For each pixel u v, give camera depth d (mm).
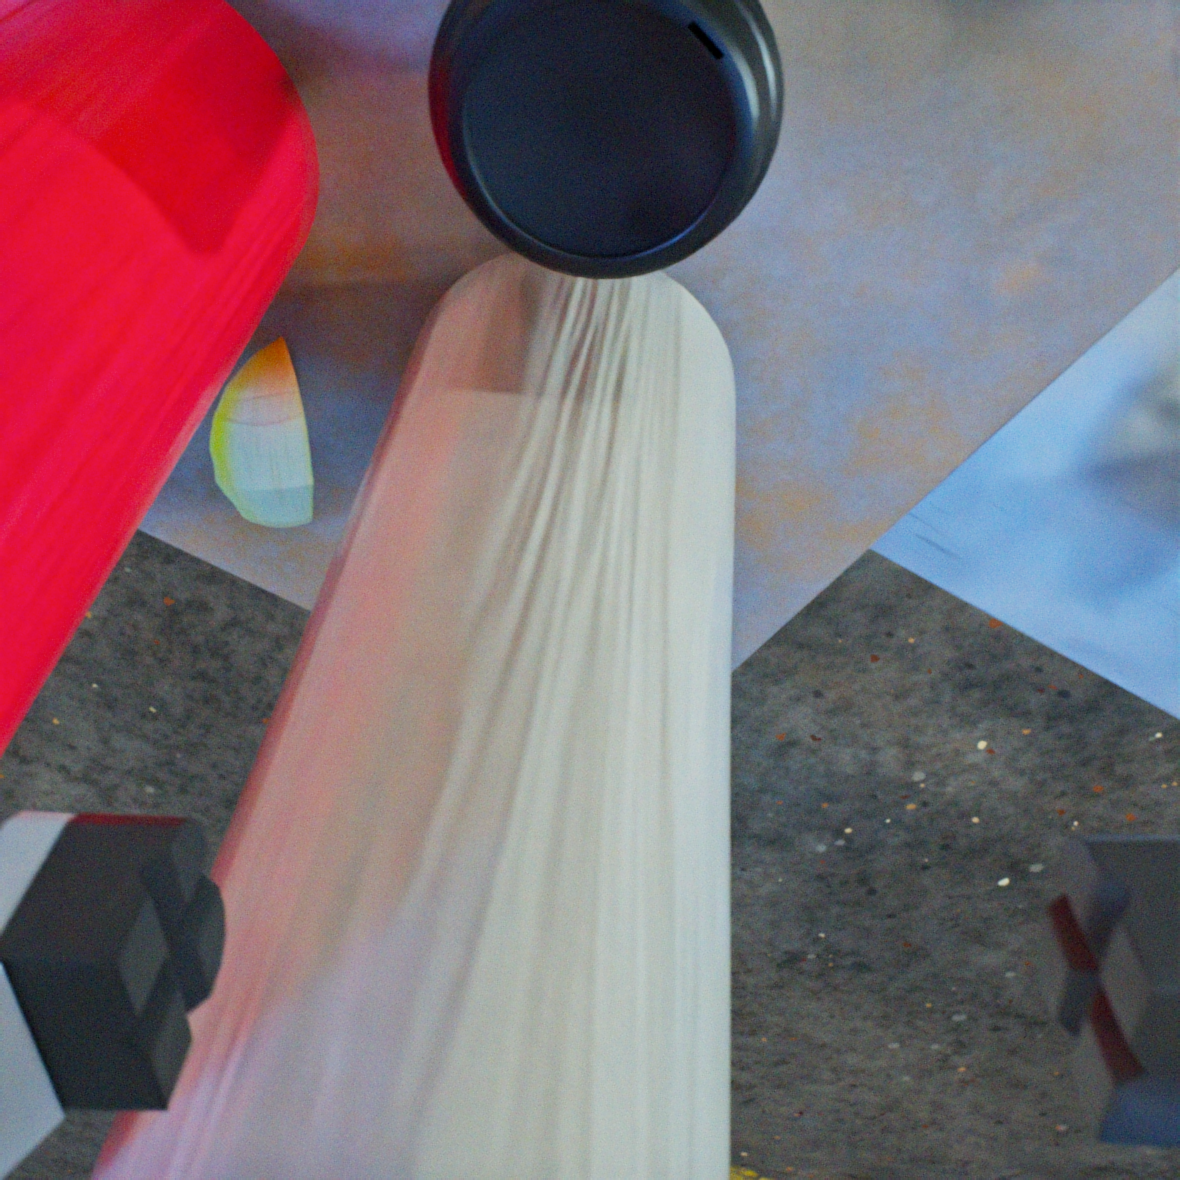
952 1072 2131
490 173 223
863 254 336
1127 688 684
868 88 305
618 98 209
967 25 292
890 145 314
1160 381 548
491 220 227
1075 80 299
